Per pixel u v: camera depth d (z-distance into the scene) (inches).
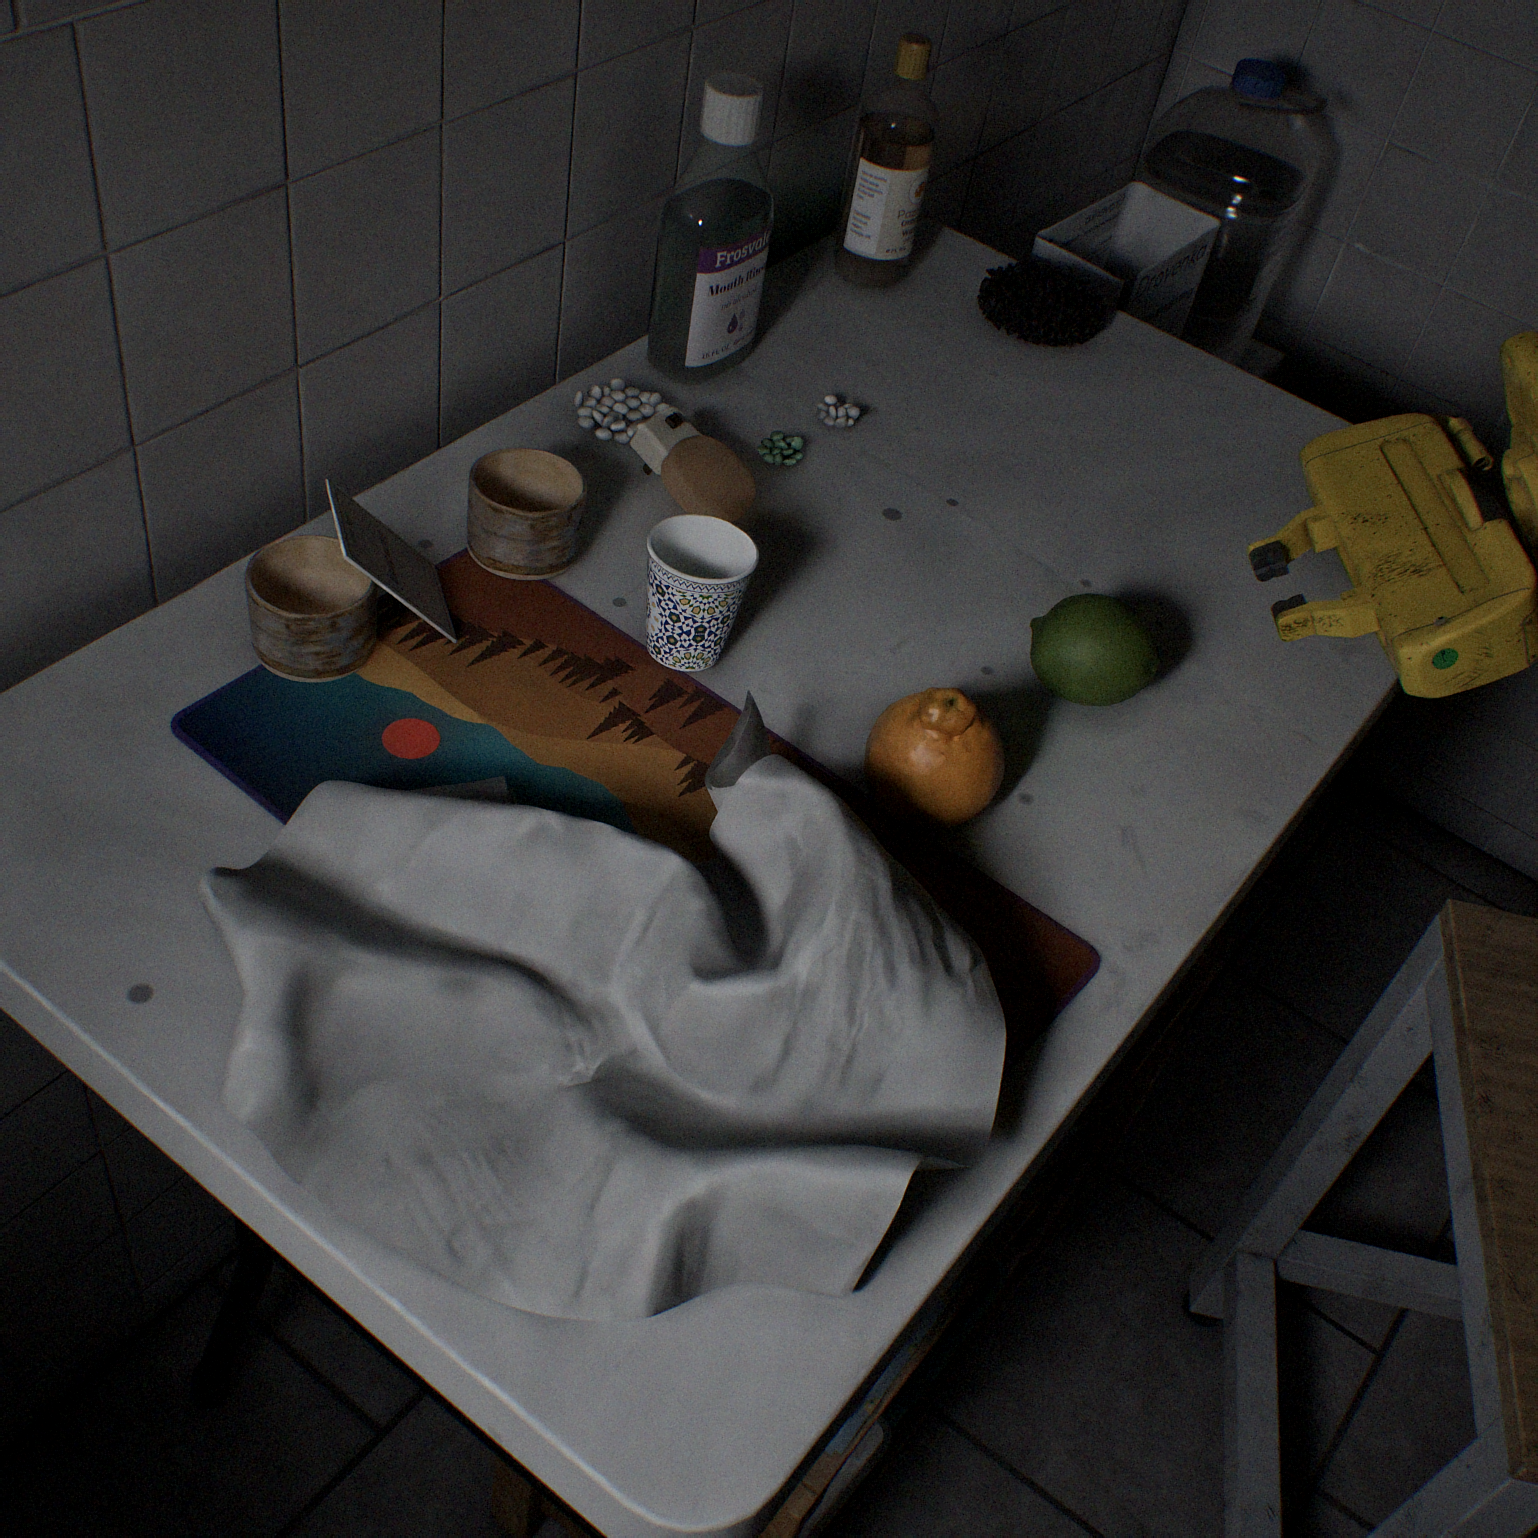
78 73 28.34
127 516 34.73
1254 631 40.30
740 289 43.00
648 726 35.05
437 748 33.77
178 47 29.66
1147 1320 59.49
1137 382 47.47
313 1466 51.99
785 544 40.06
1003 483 43.08
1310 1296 61.06
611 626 37.04
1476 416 68.11
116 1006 28.66
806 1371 25.89
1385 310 68.09
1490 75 61.08
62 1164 45.43
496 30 35.95
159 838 31.30
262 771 32.70
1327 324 69.89
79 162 29.28
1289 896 74.94
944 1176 28.65
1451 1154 40.99
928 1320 41.22
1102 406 46.32
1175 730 37.42
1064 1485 54.91
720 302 42.66
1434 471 35.53
